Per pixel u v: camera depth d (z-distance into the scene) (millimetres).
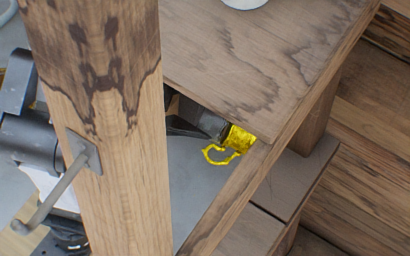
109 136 618
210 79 1047
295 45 1068
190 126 1378
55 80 593
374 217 1946
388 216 1902
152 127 679
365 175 1811
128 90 593
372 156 1734
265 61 1058
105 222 799
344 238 2121
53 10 508
